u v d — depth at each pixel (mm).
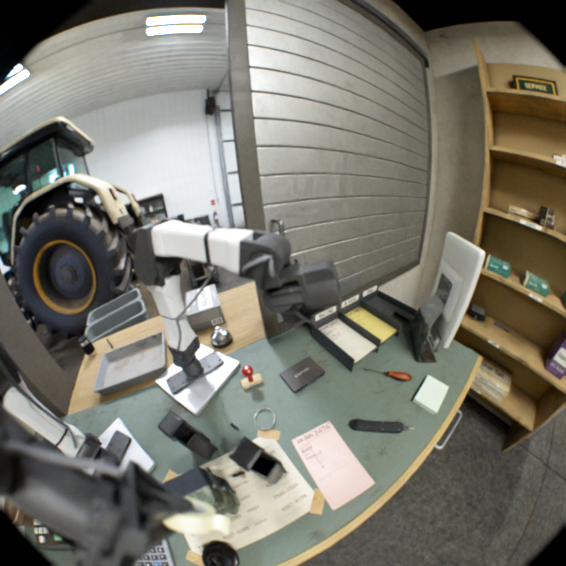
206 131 5043
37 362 312
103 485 56
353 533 578
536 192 444
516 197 565
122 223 2128
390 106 521
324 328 690
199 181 5791
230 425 434
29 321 1691
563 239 311
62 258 1687
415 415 399
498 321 871
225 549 167
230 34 200
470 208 856
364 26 281
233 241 266
